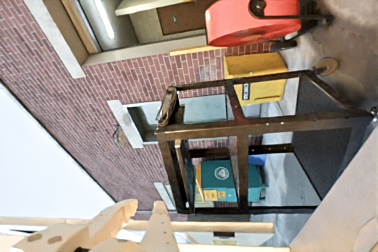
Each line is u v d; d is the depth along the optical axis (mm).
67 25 2546
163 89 2888
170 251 87
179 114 1219
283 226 2712
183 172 1066
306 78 1230
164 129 1020
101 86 2947
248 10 1235
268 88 2193
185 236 957
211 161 3882
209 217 5961
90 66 2719
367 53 1003
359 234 299
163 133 1006
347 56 1148
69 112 3404
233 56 2345
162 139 1028
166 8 6271
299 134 1434
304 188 1920
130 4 5576
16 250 80
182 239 1075
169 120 1182
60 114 3460
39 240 85
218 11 1389
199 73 2651
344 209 335
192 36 2698
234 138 1164
